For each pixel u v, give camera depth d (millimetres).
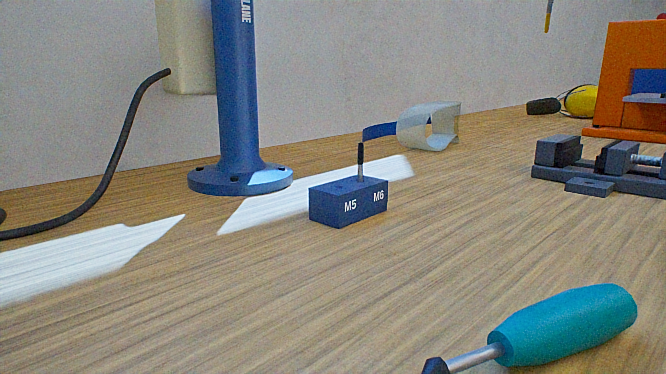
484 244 357
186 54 488
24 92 497
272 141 768
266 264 319
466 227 394
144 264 318
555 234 379
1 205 443
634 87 1085
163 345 228
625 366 216
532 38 1526
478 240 365
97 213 422
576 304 218
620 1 2264
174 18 474
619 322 223
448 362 191
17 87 492
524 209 443
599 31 2094
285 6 737
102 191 417
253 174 502
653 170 537
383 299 273
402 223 402
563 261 328
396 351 225
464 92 1243
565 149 552
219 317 253
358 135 878
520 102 1553
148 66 591
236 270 310
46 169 526
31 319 251
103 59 549
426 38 1056
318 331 241
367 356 221
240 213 425
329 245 353
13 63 485
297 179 548
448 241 363
